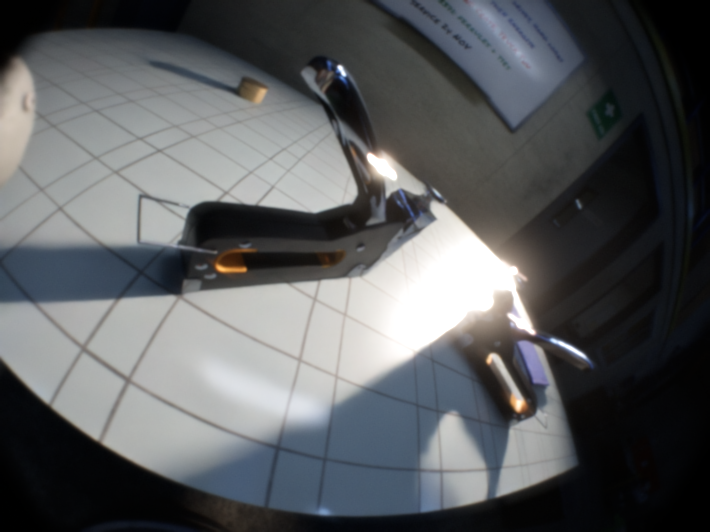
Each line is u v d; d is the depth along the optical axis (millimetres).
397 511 105
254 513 467
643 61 363
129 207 118
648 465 2683
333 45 751
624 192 1185
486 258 799
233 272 128
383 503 106
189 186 164
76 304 72
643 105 530
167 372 89
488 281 525
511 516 847
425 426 166
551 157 917
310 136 413
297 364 139
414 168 1085
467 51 690
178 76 263
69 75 110
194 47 419
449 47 695
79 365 61
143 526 184
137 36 275
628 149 1149
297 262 164
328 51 769
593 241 1370
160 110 191
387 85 851
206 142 210
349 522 583
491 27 592
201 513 385
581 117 737
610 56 463
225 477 76
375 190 134
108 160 120
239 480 79
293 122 412
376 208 151
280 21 675
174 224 137
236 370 113
